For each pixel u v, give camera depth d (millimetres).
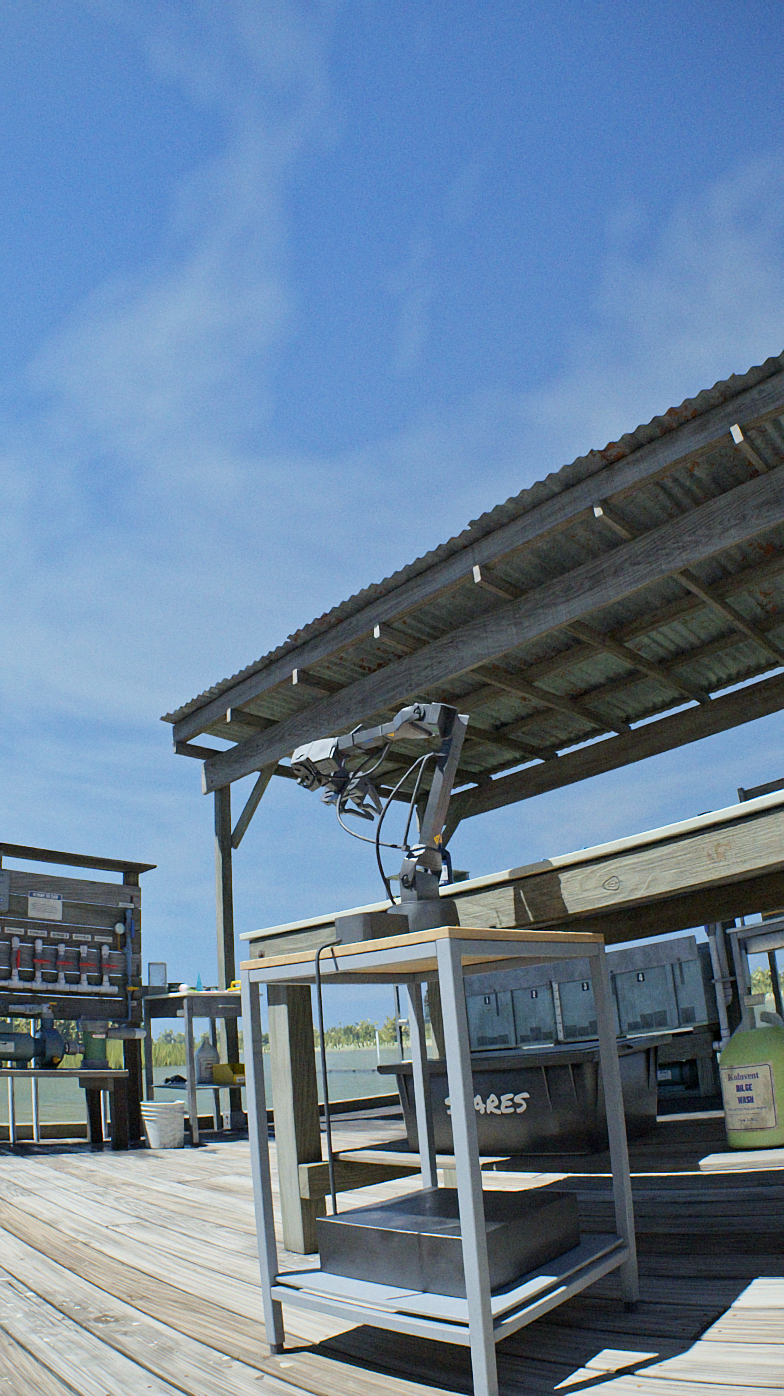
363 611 4264
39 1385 875
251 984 1330
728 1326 973
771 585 4204
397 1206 1254
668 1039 1770
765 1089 1246
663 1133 1593
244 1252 1746
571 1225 1176
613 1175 1234
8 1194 2307
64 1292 1344
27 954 4077
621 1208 1204
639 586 3326
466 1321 894
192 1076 4023
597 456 3255
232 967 4999
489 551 3687
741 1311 1020
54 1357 993
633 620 4479
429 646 4182
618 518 3334
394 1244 1080
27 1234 1799
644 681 5099
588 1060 1515
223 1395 906
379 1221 1150
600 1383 866
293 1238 1751
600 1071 1556
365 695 4466
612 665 5010
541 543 3809
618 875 1347
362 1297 1016
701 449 2971
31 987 3988
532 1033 4720
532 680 4952
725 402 2904
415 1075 1574
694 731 5287
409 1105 1815
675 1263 1342
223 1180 2788
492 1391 830
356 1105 5434
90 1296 1336
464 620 4472
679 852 1273
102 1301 1311
